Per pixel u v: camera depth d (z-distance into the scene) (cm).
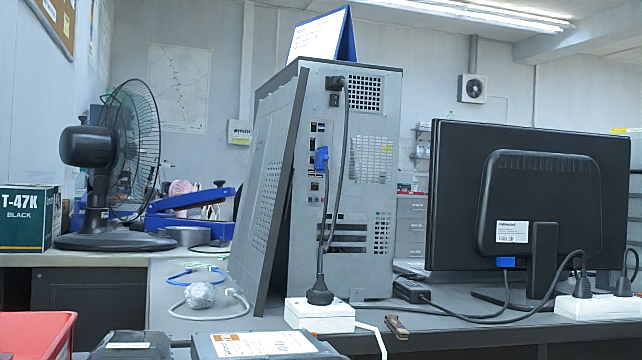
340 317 75.3
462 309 94.3
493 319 88.1
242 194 119.9
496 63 622.8
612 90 677.4
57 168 241.1
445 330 80.3
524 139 101.7
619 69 680.6
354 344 75.6
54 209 146.9
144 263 137.9
